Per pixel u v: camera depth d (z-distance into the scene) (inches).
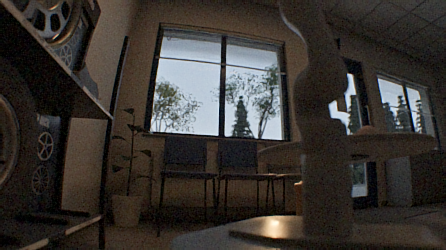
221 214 82.90
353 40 124.73
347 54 119.74
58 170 39.33
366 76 119.85
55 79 24.61
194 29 99.18
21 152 19.48
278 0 17.43
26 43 16.72
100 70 60.34
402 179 94.58
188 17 99.37
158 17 95.75
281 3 16.92
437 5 92.58
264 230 15.02
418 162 93.23
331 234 12.04
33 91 27.83
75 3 25.98
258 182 80.83
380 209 92.01
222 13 104.45
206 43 99.21
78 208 49.42
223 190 82.00
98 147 64.54
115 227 59.26
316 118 14.92
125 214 60.82
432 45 125.18
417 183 90.09
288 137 99.85
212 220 81.61
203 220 80.85
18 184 18.78
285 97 104.24
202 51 98.07
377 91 119.62
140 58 89.33
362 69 122.78
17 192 18.57
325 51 14.28
